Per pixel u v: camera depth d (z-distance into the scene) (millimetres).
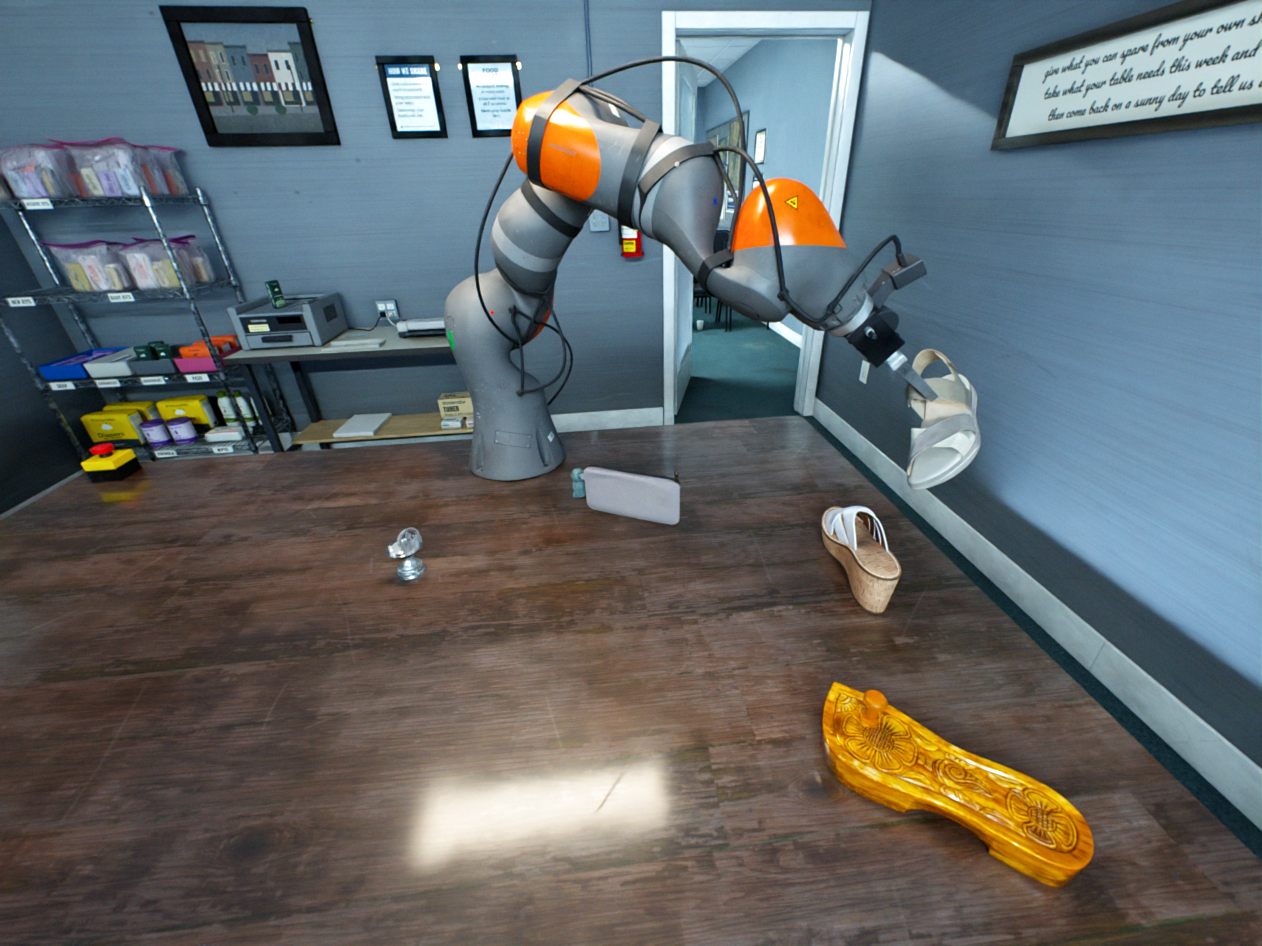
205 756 617
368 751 617
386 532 1024
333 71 2358
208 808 563
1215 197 1201
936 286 2169
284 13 2223
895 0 2290
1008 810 506
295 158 2494
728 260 681
